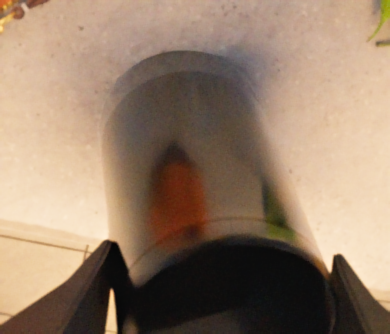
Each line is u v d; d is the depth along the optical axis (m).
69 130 0.267
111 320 1.386
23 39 0.244
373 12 0.257
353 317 0.157
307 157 0.289
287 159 0.288
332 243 0.316
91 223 0.291
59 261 1.288
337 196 0.302
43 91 0.256
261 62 0.263
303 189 0.297
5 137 0.264
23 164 0.272
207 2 0.247
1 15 0.238
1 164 0.270
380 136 0.288
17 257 1.270
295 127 0.280
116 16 0.245
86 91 0.259
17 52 0.247
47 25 0.243
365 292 0.163
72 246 1.273
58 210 0.286
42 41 0.246
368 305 0.157
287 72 0.266
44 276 1.302
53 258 1.282
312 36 0.260
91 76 0.256
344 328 0.165
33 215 0.285
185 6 0.247
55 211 0.286
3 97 0.255
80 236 0.294
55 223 0.289
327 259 0.321
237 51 0.259
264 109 0.274
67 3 0.240
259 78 0.266
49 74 0.253
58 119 0.263
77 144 0.270
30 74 0.252
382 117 0.283
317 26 0.258
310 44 0.261
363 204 0.306
